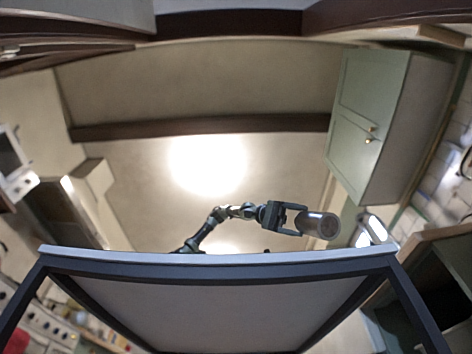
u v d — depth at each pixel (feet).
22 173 3.172
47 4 1.154
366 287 1.454
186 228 9.353
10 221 3.690
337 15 2.323
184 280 1.201
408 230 3.690
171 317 1.894
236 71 5.520
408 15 1.240
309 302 1.708
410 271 1.858
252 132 6.198
